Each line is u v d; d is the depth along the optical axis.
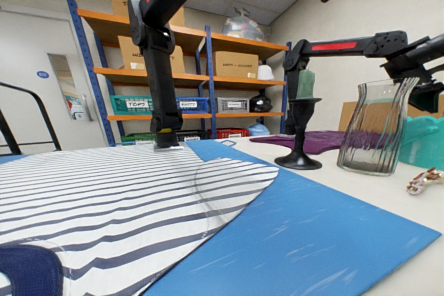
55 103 1.360
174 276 0.095
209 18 1.621
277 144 0.531
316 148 0.416
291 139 0.578
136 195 0.190
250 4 1.495
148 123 1.682
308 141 0.530
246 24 1.394
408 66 0.365
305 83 0.272
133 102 1.204
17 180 0.249
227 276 0.094
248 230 0.131
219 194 0.187
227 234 0.128
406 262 0.108
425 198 0.185
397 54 0.400
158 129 0.413
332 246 0.113
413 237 0.120
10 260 0.105
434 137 0.261
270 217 0.147
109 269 0.098
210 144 0.543
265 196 0.186
